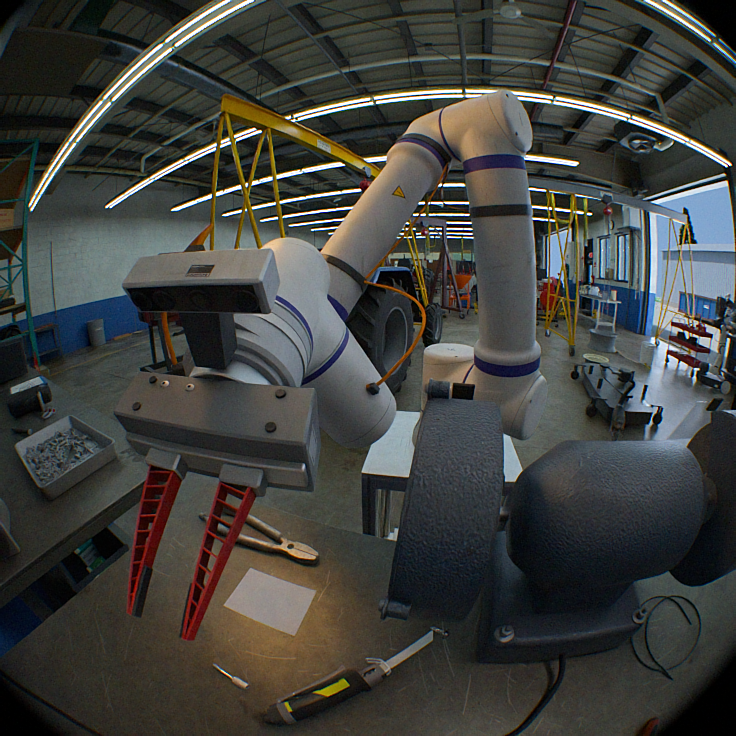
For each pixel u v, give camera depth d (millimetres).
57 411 863
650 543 131
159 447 159
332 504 1636
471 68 3520
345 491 1749
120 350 5535
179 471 156
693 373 2749
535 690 146
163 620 250
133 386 167
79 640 146
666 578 199
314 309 269
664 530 127
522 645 184
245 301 139
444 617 170
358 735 133
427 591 164
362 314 2408
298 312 238
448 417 228
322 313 285
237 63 3214
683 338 3173
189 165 7344
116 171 4787
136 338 6790
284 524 483
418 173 496
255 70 3308
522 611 224
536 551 188
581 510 170
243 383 177
